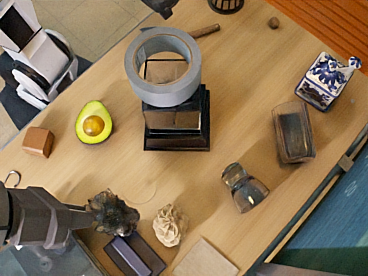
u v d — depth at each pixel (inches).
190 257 22.93
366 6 42.33
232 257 22.87
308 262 17.49
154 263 22.64
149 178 25.02
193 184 24.67
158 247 23.41
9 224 15.78
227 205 24.03
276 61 27.41
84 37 73.53
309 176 24.28
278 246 26.62
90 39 73.25
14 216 15.91
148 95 19.00
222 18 29.07
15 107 61.70
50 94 46.01
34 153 25.31
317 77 23.67
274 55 27.60
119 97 27.26
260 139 25.41
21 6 35.40
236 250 23.00
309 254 18.48
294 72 27.00
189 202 24.28
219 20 29.02
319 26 42.06
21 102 61.94
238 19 28.94
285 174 24.45
